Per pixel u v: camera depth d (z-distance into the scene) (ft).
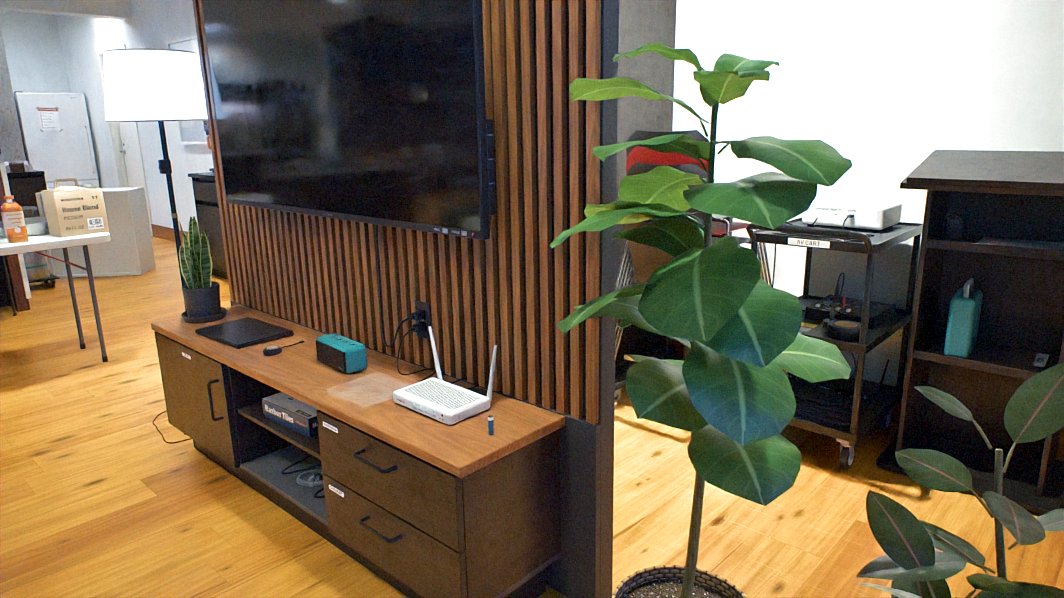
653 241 4.513
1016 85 8.326
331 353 7.241
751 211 3.389
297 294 8.909
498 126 5.919
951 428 9.181
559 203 5.629
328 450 6.538
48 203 12.345
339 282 8.196
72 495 8.454
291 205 7.909
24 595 6.660
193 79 9.445
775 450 3.849
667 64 11.121
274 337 8.331
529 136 5.706
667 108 11.314
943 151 8.697
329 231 8.042
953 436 9.184
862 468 8.727
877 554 7.025
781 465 3.764
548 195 5.718
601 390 5.808
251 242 9.418
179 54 9.244
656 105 11.071
